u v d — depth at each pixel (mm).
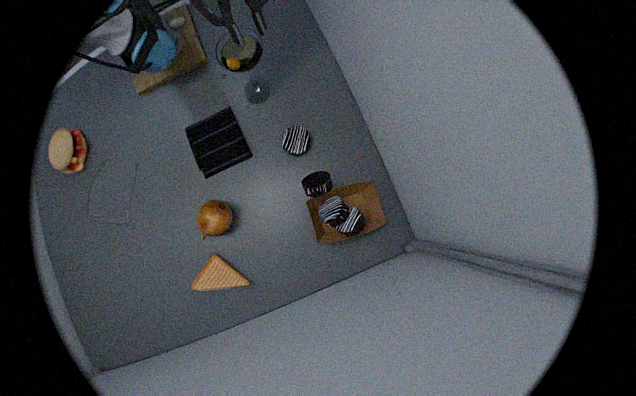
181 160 601
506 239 287
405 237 596
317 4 555
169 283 588
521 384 142
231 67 443
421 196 477
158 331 583
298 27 617
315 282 590
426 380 196
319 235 566
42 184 596
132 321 583
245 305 587
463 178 329
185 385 362
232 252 592
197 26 616
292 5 619
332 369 271
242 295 588
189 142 600
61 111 605
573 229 187
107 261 589
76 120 604
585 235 173
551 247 220
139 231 593
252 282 589
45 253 576
